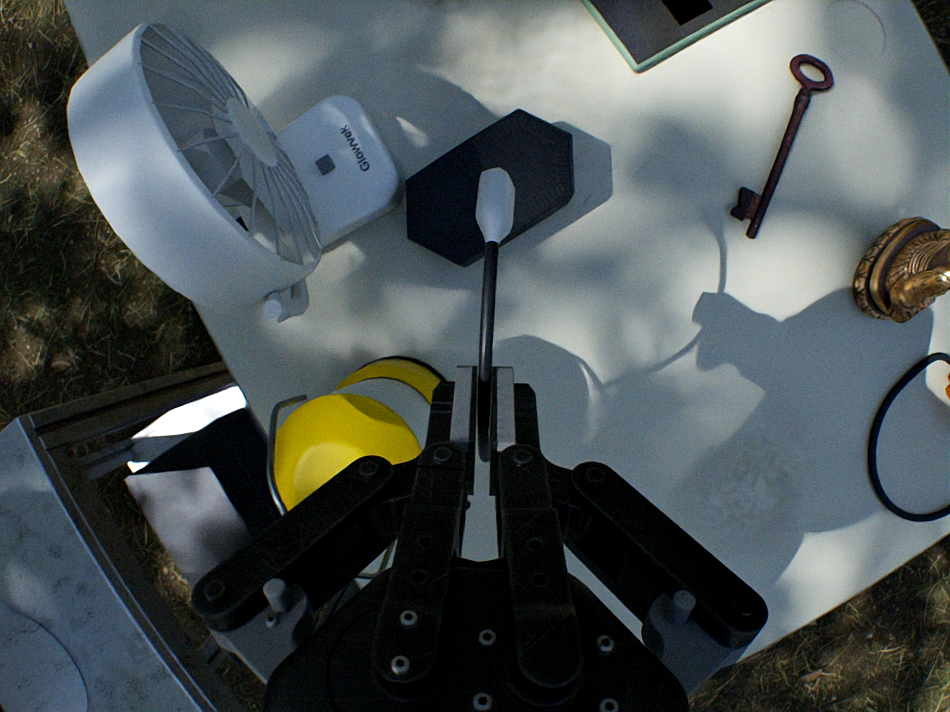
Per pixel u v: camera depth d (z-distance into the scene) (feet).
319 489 0.450
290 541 0.407
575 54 1.197
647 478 1.304
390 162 1.177
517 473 0.469
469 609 0.371
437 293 1.286
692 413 1.277
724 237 1.223
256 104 1.261
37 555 1.512
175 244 0.696
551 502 0.444
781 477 1.280
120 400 1.975
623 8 1.142
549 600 0.356
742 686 3.793
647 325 1.261
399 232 1.276
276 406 0.789
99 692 1.566
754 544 1.305
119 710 1.569
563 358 1.284
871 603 3.642
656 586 0.406
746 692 3.784
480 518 1.345
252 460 3.061
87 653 1.546
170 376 2.355
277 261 0.796
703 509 1.303
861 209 1.187
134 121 0.620
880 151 1.164
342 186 1.187
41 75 3.601
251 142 0.823
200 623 4.056
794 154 1.186
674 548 0.407
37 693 1.397
